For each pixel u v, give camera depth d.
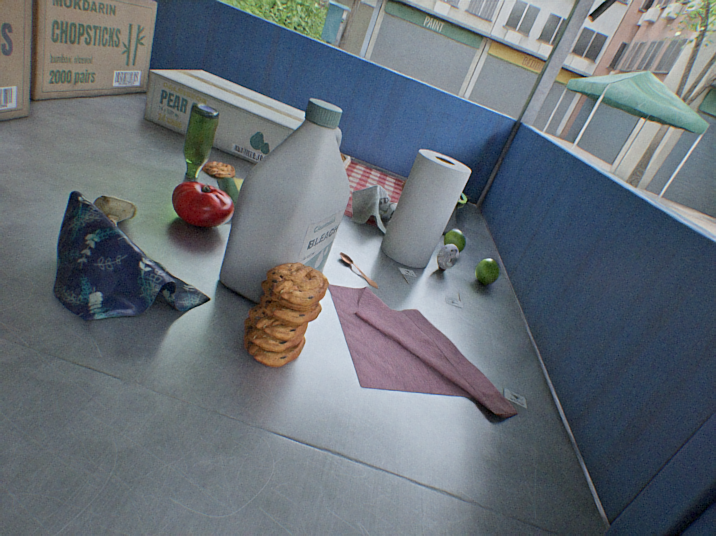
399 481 0.486
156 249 0.708
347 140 1.634
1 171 0.749
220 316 0.621
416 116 1.576
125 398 0.458
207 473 0.420
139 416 0.446
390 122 1.593
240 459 0.444
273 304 0.557
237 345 0.582
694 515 0.436
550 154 1.154
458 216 1.479
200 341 0.565
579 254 0.824
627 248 0.689
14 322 0.493
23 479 0.363
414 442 0.543
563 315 0.800
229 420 0.478
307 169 0.615
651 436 0.516
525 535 0.483
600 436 0.597
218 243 0.790
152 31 1.373
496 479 0.538
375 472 0.486
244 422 0.484
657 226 0.640
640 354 0.580
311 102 0.621
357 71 1.538
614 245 0.726
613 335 0.646
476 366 0.736
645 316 0.597
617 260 0.703
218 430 0.463
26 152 0.835
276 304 0.558
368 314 0.738
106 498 0.372
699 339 0.501
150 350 0.525
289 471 0.451
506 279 1.129
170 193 0.894
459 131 1.580
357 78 1.547
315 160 0.622
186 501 0.391
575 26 1.407
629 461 0.534
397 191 1.482
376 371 0.633
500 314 0.939
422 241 0.964
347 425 0.529
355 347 0.664
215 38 1.544
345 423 0.531
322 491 0.444
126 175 0.895
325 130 0.633
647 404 0.539
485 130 1.570
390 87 1.547
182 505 0.387
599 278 0.733
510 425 0.635
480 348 0.790
